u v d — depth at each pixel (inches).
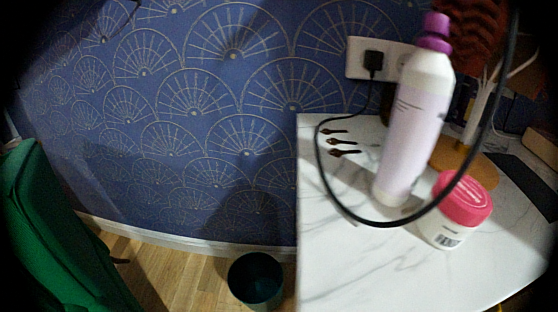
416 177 5.98
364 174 9.00
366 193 7.90
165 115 18.00
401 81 5.02
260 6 11.77
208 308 27.00
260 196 24.48
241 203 25.63
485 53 4.17
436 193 5.13
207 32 13.05
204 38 13.36
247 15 12.24
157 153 21.25
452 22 5.07
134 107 17.39
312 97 16.30
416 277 4.53
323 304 4.35
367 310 4.03
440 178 5.17
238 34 13.21
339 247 5.87
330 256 5.62
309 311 4.22
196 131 19.09
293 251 32.01
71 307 7.04
